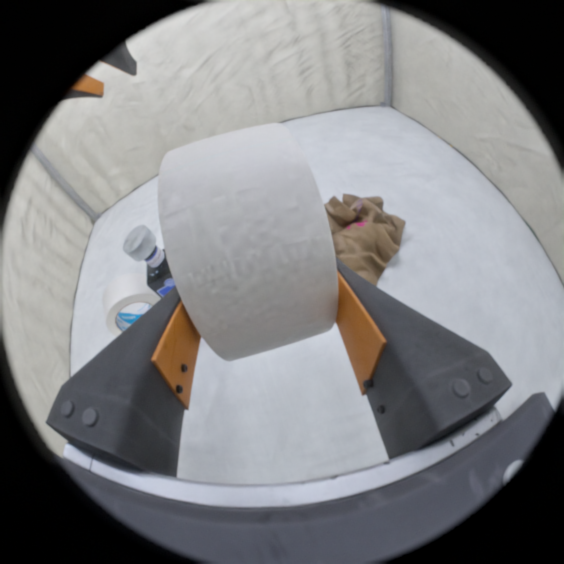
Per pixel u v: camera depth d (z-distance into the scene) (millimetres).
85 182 490
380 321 55
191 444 261
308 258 67
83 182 487
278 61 428
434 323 51
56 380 291
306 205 63
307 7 257
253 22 287
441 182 402
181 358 60
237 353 85
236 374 304
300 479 221
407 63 386
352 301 69
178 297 68
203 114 517
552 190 196
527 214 301
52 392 259
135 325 53
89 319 407
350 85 541
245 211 61
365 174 440
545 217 248
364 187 422
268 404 278
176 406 51
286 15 279
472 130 357
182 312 66
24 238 268
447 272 313
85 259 526
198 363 320
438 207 372
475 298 283
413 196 393
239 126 599
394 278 327
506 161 300
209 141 70
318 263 68
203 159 63
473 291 289
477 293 286
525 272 273
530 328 229
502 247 307
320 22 313
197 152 65
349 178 441
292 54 410
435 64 304
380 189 414
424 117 501
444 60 265
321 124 580
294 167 63
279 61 429
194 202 59
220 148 65
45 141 267
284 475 227
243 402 284
